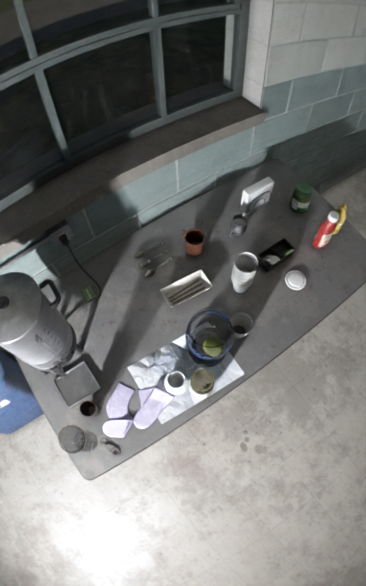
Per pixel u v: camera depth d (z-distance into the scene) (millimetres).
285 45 1060
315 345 2017
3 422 1579
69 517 1606
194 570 1469
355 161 2416
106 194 1193
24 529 1551
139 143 1227
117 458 1104
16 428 1782
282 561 1467
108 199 1266
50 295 1372
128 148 1217
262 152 1608
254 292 1358
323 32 1073
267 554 1495
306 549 1488
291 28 991
